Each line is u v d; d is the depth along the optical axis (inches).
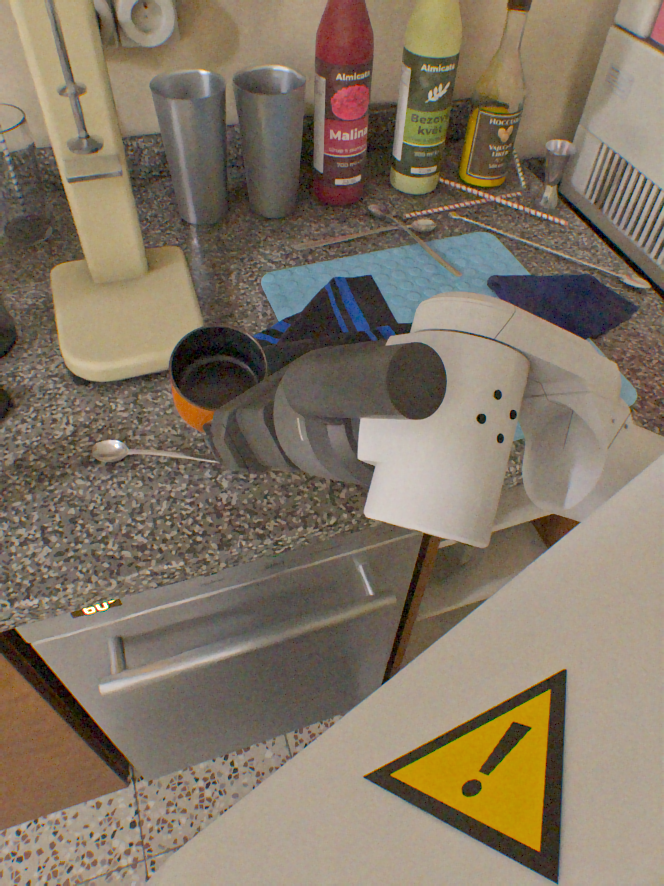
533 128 44.01
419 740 2.87
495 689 2.97
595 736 2.46
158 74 33.73
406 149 35.18
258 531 22.35
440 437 11.96
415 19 30.85
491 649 3.27
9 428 24.81
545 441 15.11
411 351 11.06
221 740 44.81
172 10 30.25
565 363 12.88
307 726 51.57
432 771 2.65
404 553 31.78
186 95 31.82
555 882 1.98
